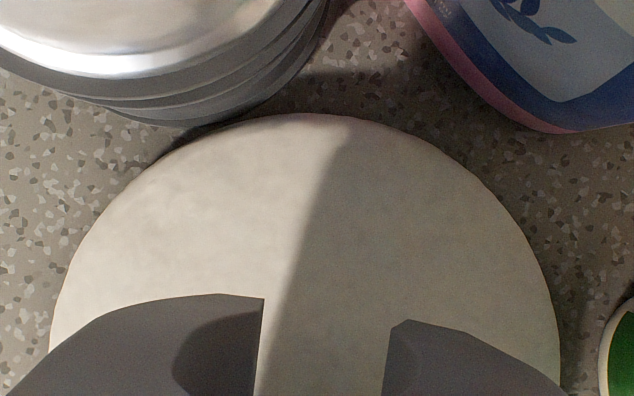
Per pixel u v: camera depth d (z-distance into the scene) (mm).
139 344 92
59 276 191
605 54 121
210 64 122
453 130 195
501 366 107
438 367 100
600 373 192
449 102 195
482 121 195
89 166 191
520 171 196
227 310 122
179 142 192
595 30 117
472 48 163
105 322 100
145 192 178
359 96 194
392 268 176
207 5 105
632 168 197
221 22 117
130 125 191
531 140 196
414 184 179
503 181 196
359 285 176
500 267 180
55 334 179
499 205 184
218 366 115
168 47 117
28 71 121
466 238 180
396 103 194
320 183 177
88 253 178
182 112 170
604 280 198
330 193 176
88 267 178
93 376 81
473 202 182
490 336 179
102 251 177
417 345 112
